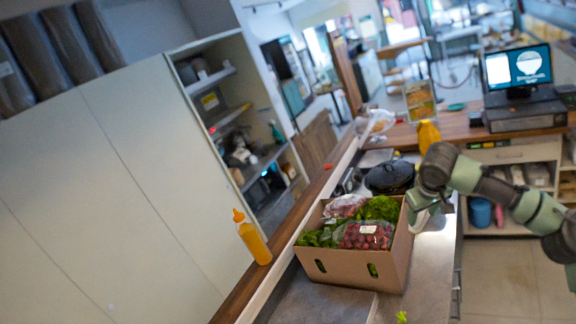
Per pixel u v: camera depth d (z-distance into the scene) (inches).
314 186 60.57
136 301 56.88
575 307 49.46
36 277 40.95
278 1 219.84
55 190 45.86
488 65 58.21
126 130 59.32
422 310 33.97
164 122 67.83
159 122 66.64
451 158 20.74
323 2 290.77
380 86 263.69
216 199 80.08
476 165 19.95
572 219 16.04
